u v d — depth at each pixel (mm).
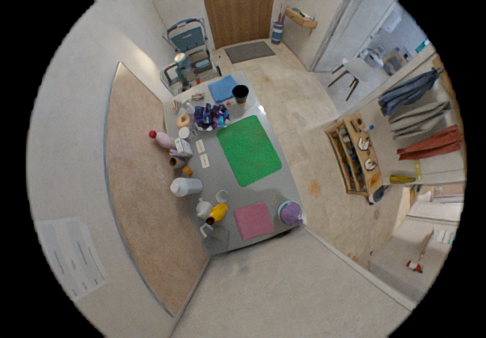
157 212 382
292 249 458
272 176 634
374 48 1842
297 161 1544
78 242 74
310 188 1504
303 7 829
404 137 566
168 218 431
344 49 1127
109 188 211
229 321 180
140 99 441
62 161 82
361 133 1111
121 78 297
